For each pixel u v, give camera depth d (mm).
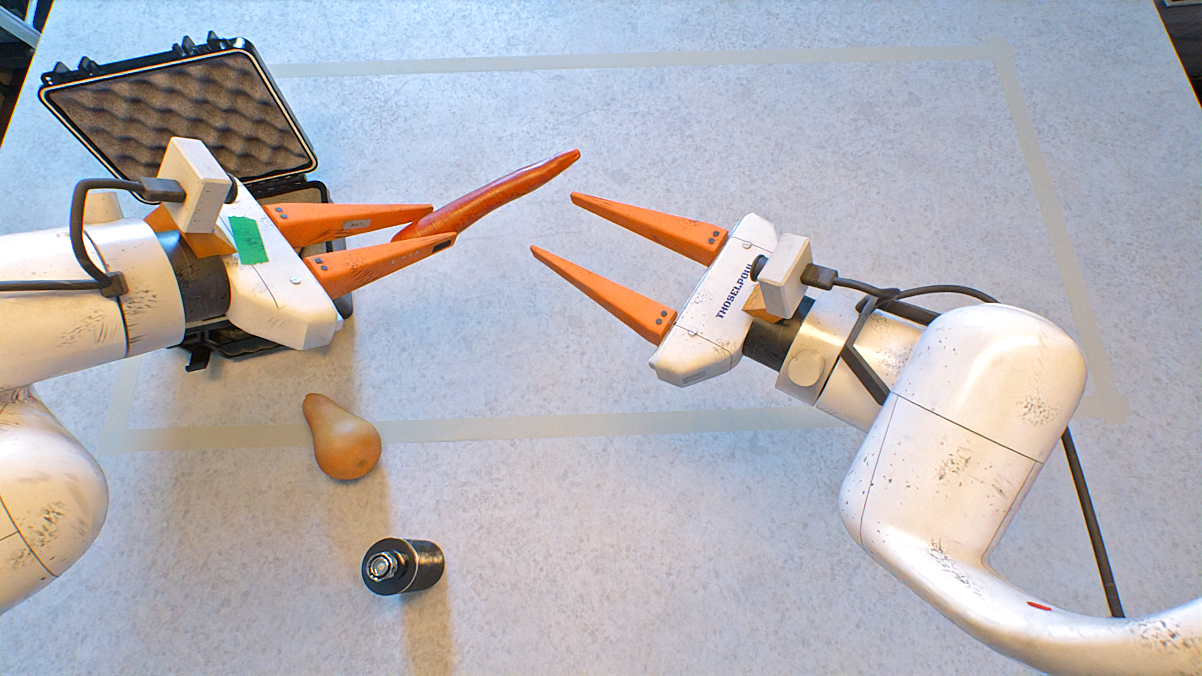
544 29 903
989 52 882
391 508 675
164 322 332
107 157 665
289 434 704
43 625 637
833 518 668
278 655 627
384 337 743
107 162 665
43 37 909
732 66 877
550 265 472
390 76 876
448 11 916
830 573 649
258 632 634
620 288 441
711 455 692
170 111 647
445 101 860
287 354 736
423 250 473
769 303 362
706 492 678
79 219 277
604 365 728
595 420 706
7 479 255
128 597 646
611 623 635
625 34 898
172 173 319
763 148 829
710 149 829
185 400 718
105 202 327
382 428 705
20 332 283
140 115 638
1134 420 701
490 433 702
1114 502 670
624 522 668
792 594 642
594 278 450
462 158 828
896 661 620
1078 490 308
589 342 738
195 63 605
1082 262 769
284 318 367
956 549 282
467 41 896
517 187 503
